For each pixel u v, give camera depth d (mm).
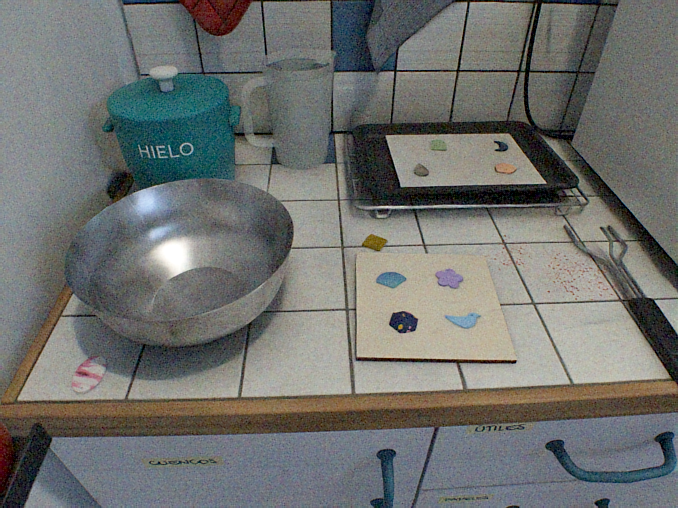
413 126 729
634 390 404
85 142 600
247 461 479
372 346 435
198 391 403
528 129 725
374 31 650
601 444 494
